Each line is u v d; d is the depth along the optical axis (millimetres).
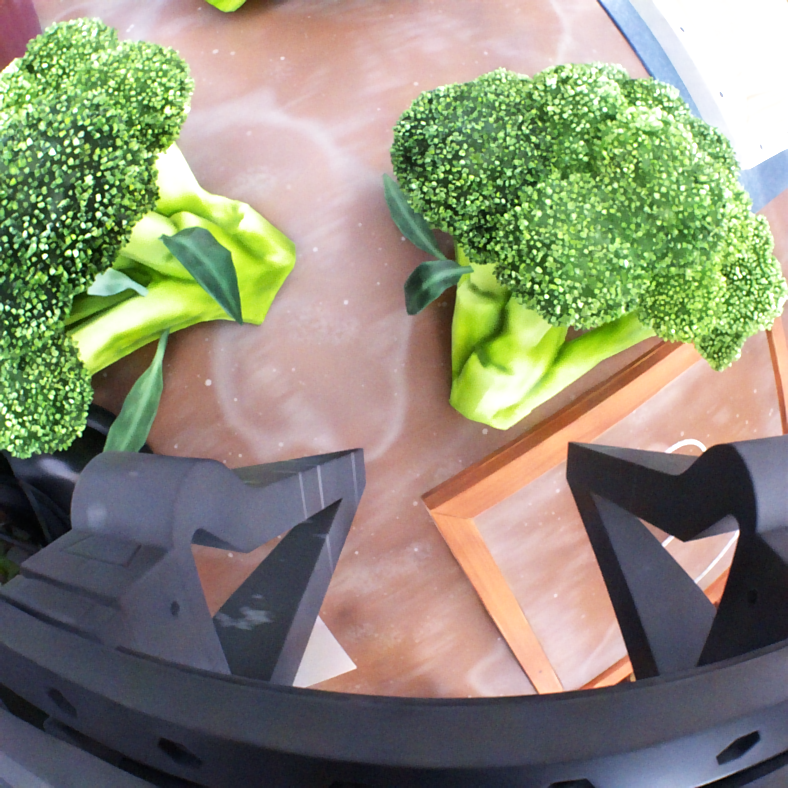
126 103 85
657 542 86
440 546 230
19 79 69
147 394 126
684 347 224
